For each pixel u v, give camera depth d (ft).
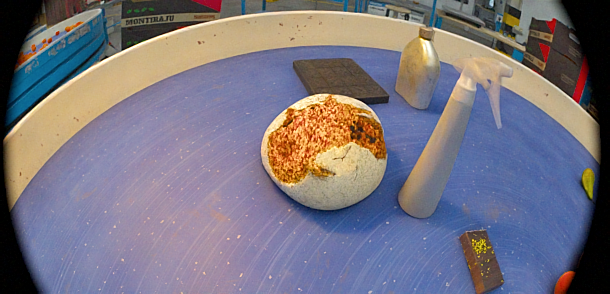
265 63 2.583
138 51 2.056
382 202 1.366
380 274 1.059
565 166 1.652
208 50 2.558
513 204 1.339
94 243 1.017
